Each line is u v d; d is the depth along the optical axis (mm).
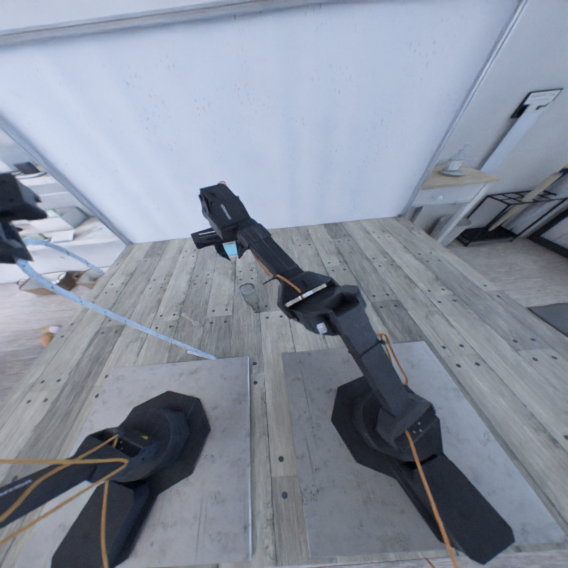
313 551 311
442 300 645
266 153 759
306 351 549
